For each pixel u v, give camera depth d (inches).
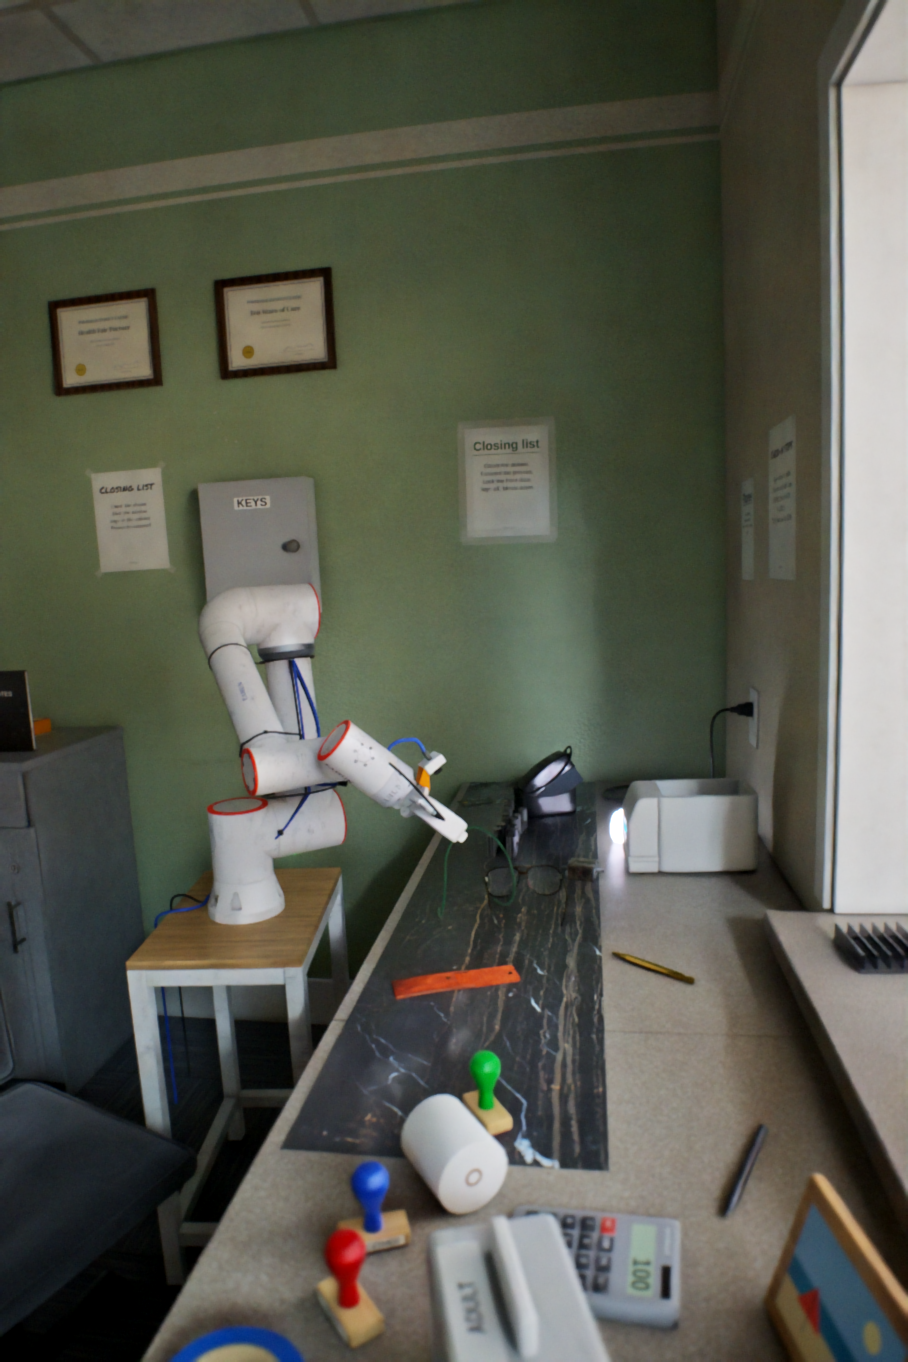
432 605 89.93
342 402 88.28
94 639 96.71
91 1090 86.93
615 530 85.83
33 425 94.10
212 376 90.05
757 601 69.35
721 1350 24.09
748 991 44.93
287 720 65.80
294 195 85.90
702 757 87.78
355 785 53.63
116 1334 57.46
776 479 61.02
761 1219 29.08
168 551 93.72
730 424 79.49
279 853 64.85
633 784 65.99
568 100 80.47
